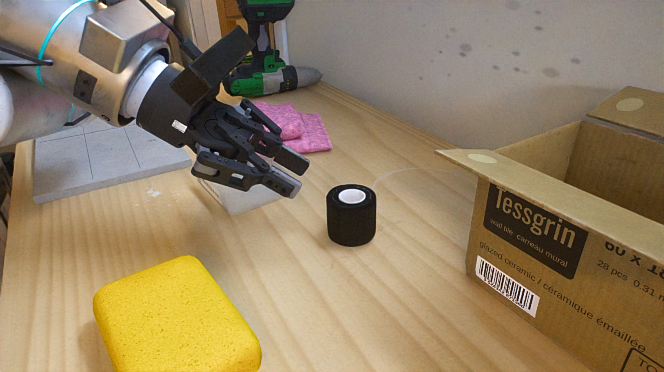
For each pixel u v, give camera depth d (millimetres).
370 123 795
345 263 459
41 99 449
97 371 356
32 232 529
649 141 380
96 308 366
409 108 811
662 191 383
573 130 425
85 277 455
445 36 684
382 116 823
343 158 674
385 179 613
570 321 342
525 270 366
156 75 416
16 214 565
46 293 437
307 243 491
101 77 390
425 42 726
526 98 589
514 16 571
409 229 508
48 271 465
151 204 575
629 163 399
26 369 361
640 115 400
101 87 393
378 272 446
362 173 630
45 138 746
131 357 317
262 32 875
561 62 534
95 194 602
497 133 648
